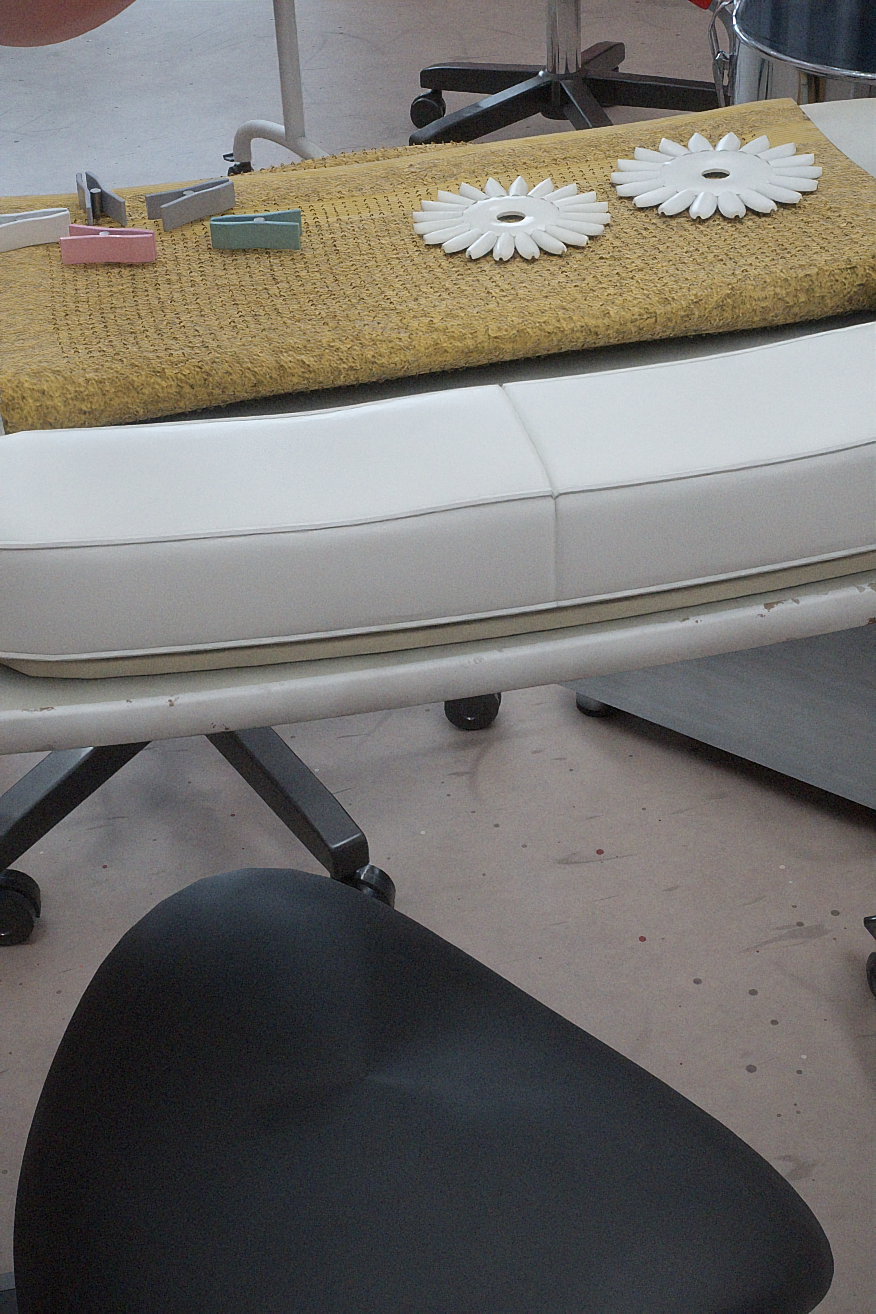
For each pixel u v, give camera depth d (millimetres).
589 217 944
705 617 725
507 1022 898
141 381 843
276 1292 759
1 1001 1576
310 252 939
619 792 1757
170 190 968
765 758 1720
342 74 3359
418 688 711
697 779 1768
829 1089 1464
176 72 3403
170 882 1684
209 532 674
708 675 1714
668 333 890
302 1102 835
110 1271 817
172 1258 800
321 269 922
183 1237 805
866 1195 1384
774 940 1595
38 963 1610
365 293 898
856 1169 1403
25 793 1618
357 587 690
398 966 903
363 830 1729
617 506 692
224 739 1669
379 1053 849
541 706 1867
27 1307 884
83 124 3212
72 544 672
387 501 684
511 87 2908
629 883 1658
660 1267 753
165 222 958
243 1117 840
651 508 695
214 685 702
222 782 1793
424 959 918
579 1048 893
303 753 1823
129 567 676
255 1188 808
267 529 675
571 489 686
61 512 681
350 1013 864
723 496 700
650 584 714
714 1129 853
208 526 676
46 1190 891
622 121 3121
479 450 699
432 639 714
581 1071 866
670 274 899
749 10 1647
